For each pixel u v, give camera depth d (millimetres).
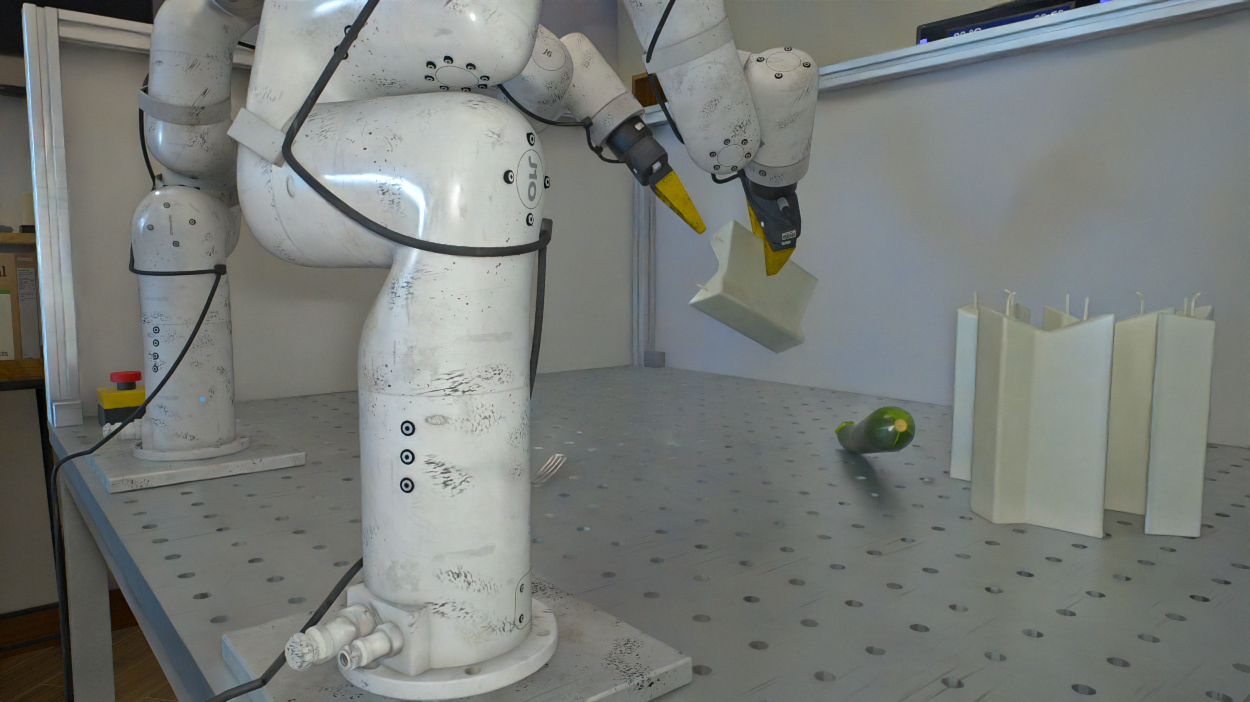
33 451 2221
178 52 906
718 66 726
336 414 1311
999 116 1309
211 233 931
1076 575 631
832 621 547
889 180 1468
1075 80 1218
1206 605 575
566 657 462
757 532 731
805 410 1362
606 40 3408
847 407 1393
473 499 426
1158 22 1118
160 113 906
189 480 893
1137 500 787
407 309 411
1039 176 1266
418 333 411
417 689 414
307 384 1500
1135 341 779
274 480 904
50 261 1208
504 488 438
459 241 405
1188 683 467
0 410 2168
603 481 904
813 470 957
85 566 1248
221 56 935
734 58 731
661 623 543
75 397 1240
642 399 1471
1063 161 1238
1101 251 1204
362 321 1557
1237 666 491
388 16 438
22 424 2201
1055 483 739
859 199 1519
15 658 2201
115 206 1288
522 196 425
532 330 1805
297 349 1484
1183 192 1120
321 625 419
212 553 673
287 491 860
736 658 495
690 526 748
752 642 518
